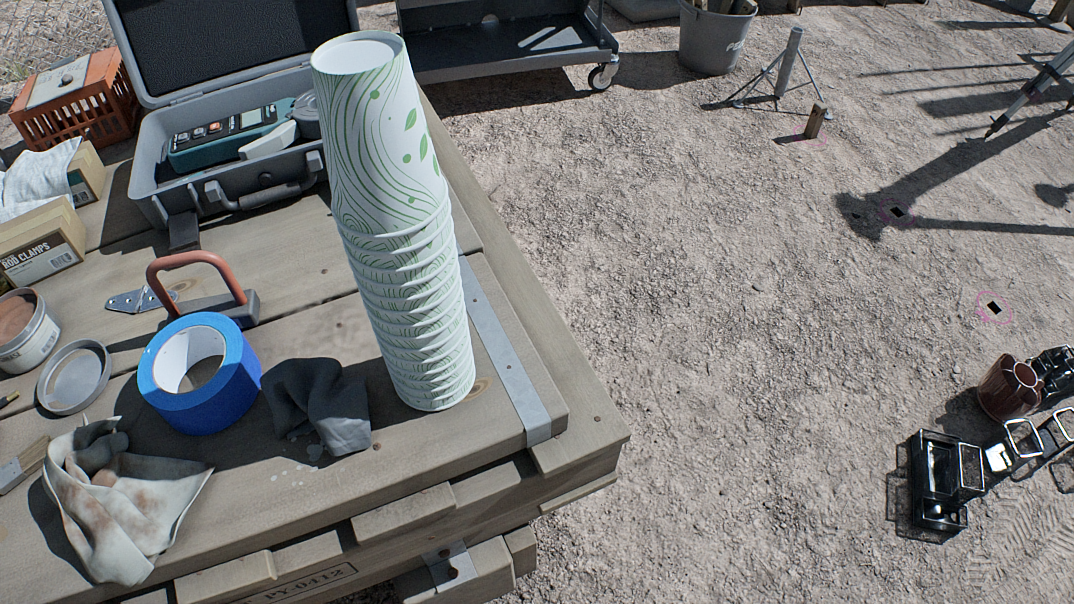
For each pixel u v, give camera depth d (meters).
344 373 0.558
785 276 1.386
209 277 0.637
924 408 1.143
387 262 0.378
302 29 0.802
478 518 0.577
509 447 0.534
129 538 0.414
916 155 1.753
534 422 0.528
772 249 1.445
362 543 0.497
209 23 0.737
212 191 0.651
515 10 1.989
